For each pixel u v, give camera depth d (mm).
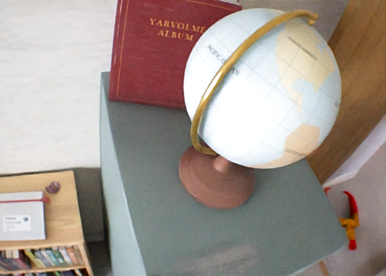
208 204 561
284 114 330
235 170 599
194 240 512
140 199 542
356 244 2097
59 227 887
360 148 2046
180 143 655
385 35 778
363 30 721
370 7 648
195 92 385
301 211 607
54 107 813
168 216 532
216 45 359
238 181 589
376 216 2353
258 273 491
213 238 523
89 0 599
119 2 500
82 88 799
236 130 358
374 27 726
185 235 515
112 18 661
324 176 1736
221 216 558
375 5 647
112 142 615
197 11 526
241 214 571
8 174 966
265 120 337
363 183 2607
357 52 800
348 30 700
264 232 553
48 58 678
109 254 1453
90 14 630
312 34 346
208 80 361
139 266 490
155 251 481
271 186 635
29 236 818
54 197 954
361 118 1236
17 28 574
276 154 369
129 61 607
